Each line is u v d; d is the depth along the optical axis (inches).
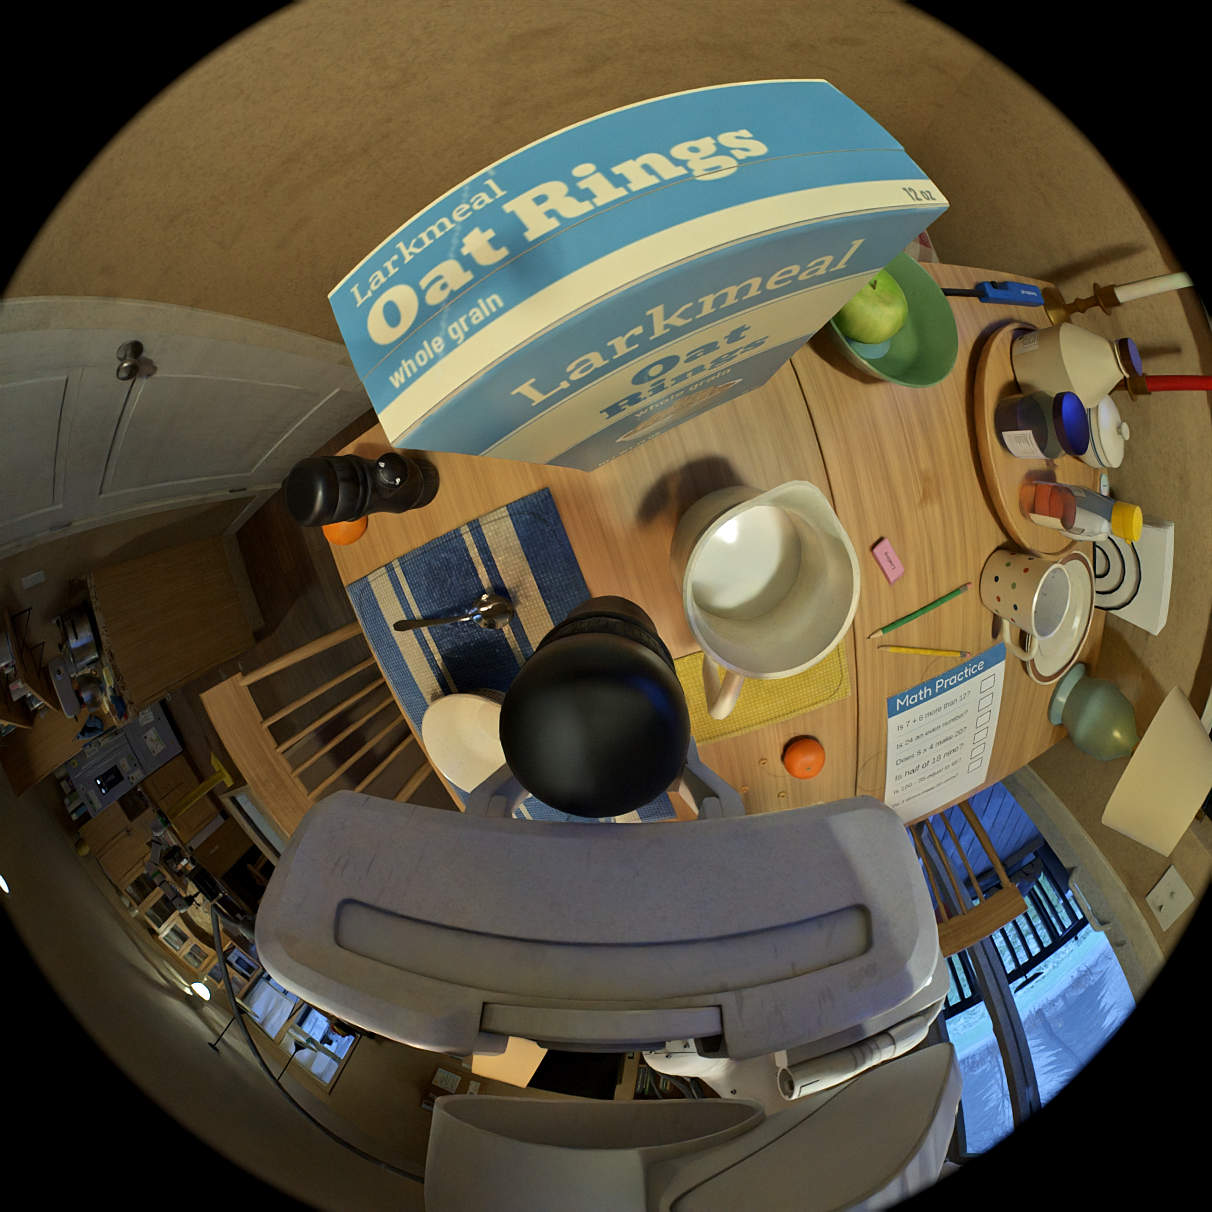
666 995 2.19
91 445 10.54
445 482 15.35
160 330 9.29
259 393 25.81
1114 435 4.78
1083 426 5.03
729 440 13.10
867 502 12.71
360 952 2.24
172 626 39.19
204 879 57.96
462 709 17.55
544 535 15.19
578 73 6.62
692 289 3.22
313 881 2.71
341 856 3.14
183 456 24.74
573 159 2.24
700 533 8.67
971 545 12.04
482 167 13.24
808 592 10.43
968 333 9.09
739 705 15.92
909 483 12.07
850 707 15.23
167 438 20.05
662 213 2.43
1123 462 6.82
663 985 2.29
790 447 12.74
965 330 9.09
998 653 12.79
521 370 3.57
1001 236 7.64
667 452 13.63
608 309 3.07
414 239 2.74
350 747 39.59
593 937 2.72
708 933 2.68
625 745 3.73
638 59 5.65
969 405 10.26
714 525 7.74
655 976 2.38
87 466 11.51
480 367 3.18
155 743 84.39
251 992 68.84
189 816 90.36
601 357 4.23
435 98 6.25
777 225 2.26
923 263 8.51
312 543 52.41
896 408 11.30
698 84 7.55
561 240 2.66
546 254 2.73
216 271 9.46
